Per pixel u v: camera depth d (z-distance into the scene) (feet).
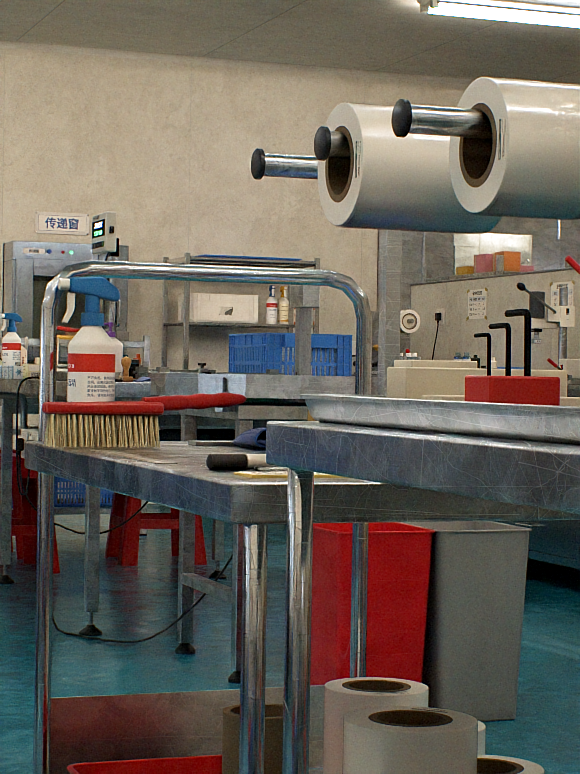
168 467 6.276
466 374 4.848
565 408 3.734
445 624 13.479
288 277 8.776
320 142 7.125
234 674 15.174
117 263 8.487
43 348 8.369
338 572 13.187
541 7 30.212
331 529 14.222
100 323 8.188
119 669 15.736
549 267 37.477
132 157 35.458
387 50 34.804
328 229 36.928
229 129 36.153
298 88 36.657
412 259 36.520
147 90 35.547
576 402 4.651
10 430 21.897
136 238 35.508
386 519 5.676
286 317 35.215
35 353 33.881
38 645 8.379
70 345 8.164
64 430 7.742
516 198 6.410
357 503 5.640
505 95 6.337
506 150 6.297
